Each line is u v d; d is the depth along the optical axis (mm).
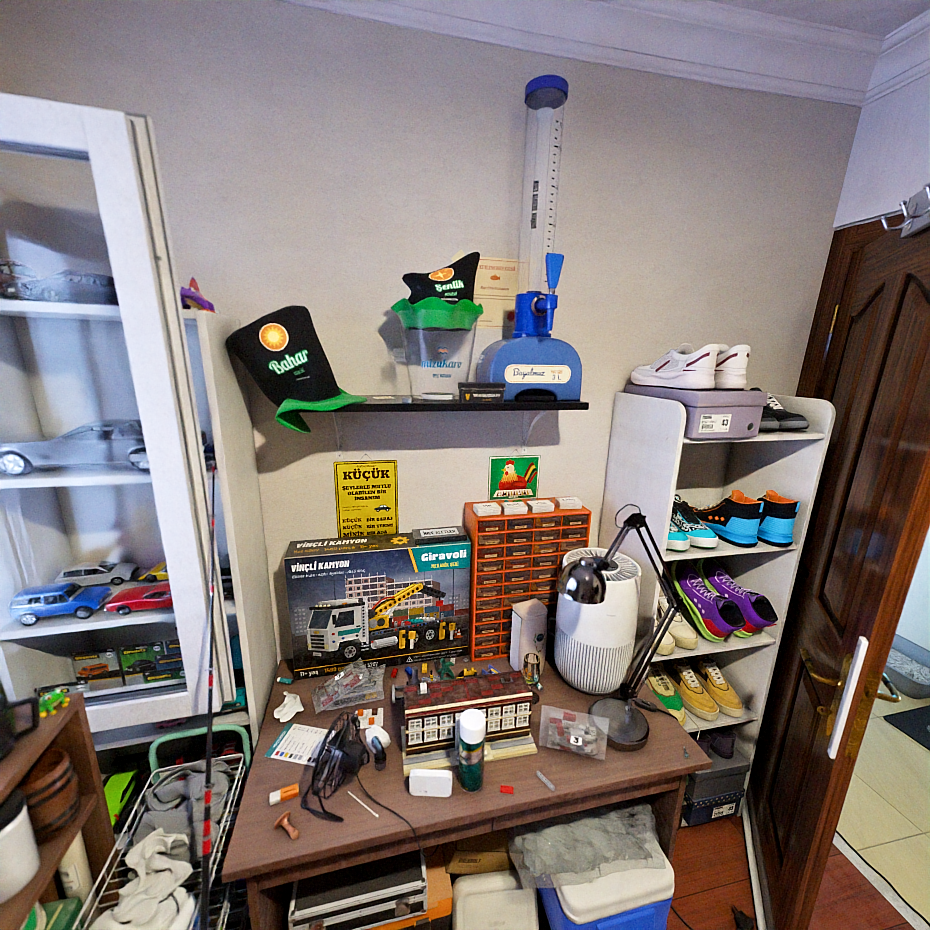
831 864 1591
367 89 1134
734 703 1599
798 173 1464
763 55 1302
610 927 1162
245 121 1095
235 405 1113
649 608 1375
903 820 1752
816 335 1613
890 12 1221
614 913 1166
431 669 1440
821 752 1154
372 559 1335
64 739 901
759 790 1630
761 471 1552
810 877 1180
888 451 1035
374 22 1104
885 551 974
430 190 1226
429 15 1109
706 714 1574
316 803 1016
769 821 1482
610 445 1553
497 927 1293
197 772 1161
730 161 1401
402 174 1201
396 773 1088
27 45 981
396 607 1397
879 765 1977
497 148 1238
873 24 1261
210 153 1096
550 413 1486
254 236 1160
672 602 1164
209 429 1242
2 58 978
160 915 869
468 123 1206
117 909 872
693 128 1348
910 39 1272
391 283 1265
